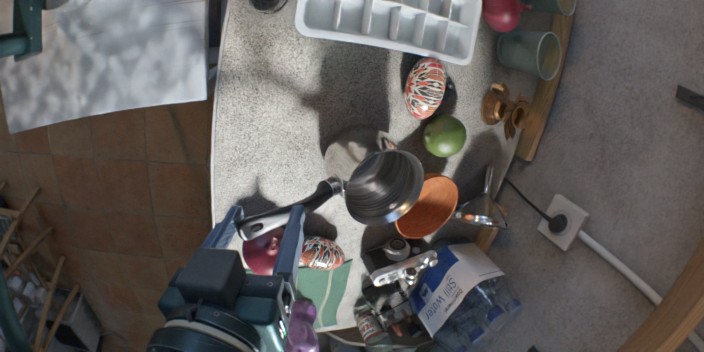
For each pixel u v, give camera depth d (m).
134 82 0.267
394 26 0.303
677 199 0.204
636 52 0.266
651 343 0.125
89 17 0.199
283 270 0.177
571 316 0.364
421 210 0.467
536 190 0.498
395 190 0.361
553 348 0.378
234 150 0.326
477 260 0.494
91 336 1.118
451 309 0.458
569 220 0.391
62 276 1.064
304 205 0.273
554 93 0.441
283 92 0.316
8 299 0.073
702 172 0.158
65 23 0.183
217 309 0.122
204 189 1.239
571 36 0.399
